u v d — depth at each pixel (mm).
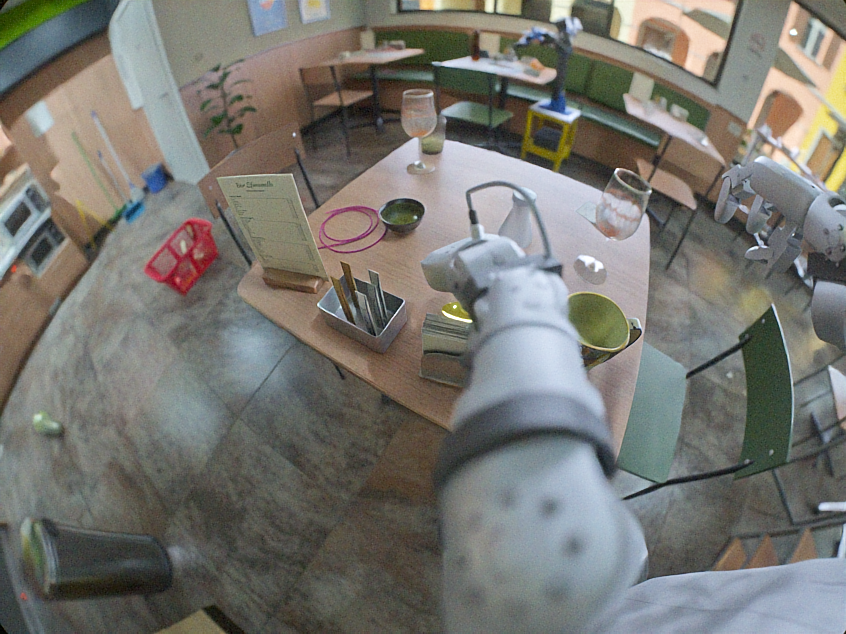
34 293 1154
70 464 804
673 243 1688
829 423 741
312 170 2155
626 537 58
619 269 527
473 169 715
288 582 745
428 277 307
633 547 61
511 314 150
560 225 594
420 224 592
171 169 2320
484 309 173
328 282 515
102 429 979
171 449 990
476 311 178
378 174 707
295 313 480
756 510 673
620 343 360
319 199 1909
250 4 1241
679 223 1835
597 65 1758
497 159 749
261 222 415
